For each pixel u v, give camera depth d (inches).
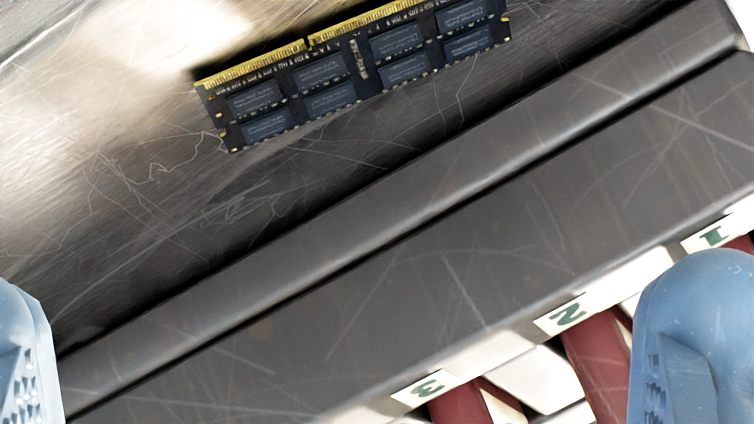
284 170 13.54
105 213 13.26
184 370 14.42
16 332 7.26
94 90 11.64
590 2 12.64
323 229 14.13
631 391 7.29
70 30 10.99
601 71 13.15
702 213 12.27
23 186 12.50
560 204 12.95
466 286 13.17
